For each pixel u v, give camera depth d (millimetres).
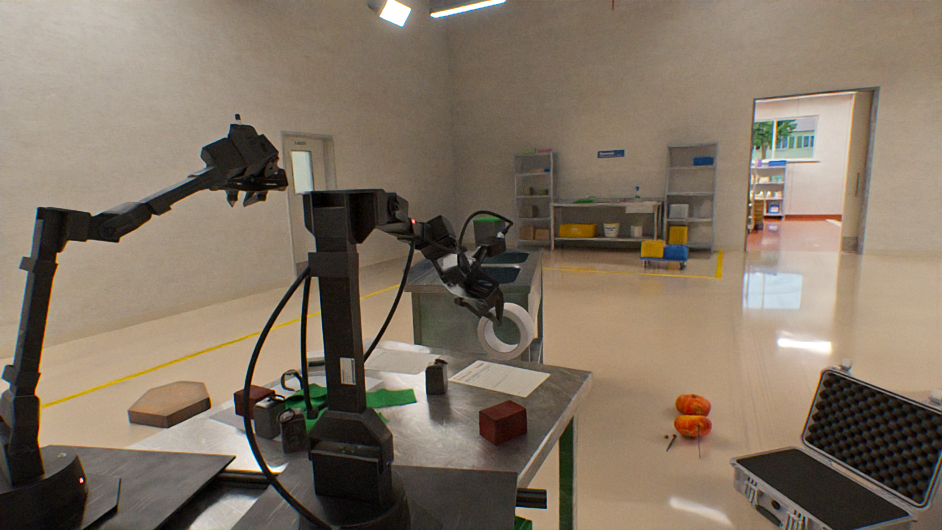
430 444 904
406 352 1402
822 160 13342
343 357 558
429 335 2401
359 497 575
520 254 3393
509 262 3421
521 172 9891
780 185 13889
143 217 735
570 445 1208
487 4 9010
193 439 954
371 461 561
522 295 2260
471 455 863
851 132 7531
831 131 13146
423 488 731
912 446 1781
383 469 561
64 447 727
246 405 492
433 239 784
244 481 793
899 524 1682
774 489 1861
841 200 13290
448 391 1131
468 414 1016
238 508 742
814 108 13236
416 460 854
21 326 668
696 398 2701
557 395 1090
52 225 662
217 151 843
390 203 576
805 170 13557
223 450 909
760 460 2054
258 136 899
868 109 7392
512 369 1248
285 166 6594
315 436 581
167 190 783
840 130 13053
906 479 1765
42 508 644
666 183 8312
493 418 889
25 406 647
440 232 783
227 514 729
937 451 1716
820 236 9798
